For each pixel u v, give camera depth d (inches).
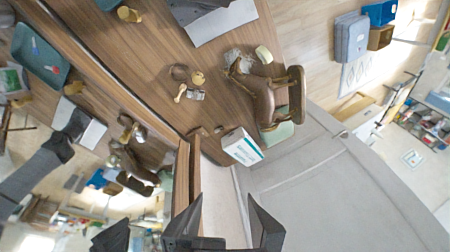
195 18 8.29
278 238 3.33
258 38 10.98
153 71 11.29
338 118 60.61
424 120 60.12
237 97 15.77
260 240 3.68
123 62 9.73
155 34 8.92
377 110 49.14
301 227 18.36
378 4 21.06
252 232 4.72
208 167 22.56
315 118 31.50
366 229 11.96
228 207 21.06
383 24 25.32
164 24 8.53
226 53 11.66
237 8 8.45
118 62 9.55
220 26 9.40
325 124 28.55
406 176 58.21
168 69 11.57
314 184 22.13
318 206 19.09
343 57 39.19
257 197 27.21
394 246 7.92
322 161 23.92
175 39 9.71
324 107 67.90
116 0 5.84
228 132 20.05
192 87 13.63
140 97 12.94
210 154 23.41
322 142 26.41
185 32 9.47
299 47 40.44
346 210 15.72
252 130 20.81
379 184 14.41
